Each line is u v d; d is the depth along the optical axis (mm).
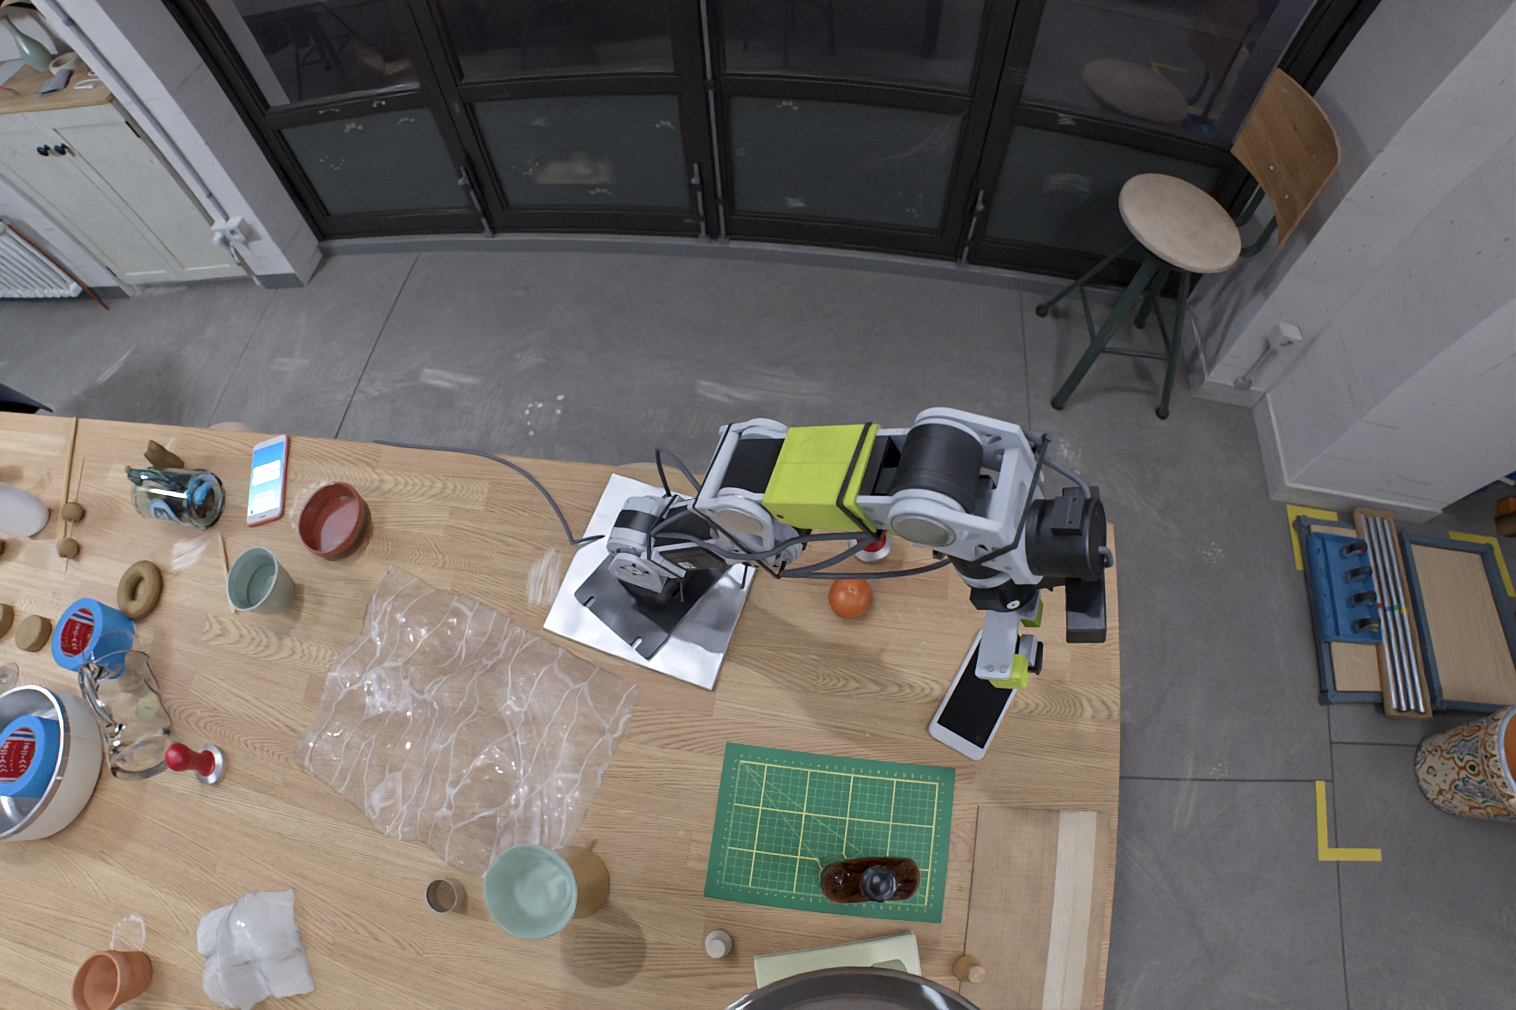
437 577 932
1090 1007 676
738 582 903
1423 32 977
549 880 664
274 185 1976
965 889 750
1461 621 1571
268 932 701
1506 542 1691
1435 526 1725
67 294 2235
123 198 1848
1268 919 1342
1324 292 1446
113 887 750
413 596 922
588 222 2140
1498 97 939
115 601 932
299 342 2159
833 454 511
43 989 696
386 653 890
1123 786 1510
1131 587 1707
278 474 1000
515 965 729
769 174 1910
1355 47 1135
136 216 1919
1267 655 1609
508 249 2248
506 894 644
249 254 2105
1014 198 1836
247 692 869
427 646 892
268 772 823
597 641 878
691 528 700
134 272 2225
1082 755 805
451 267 2244
